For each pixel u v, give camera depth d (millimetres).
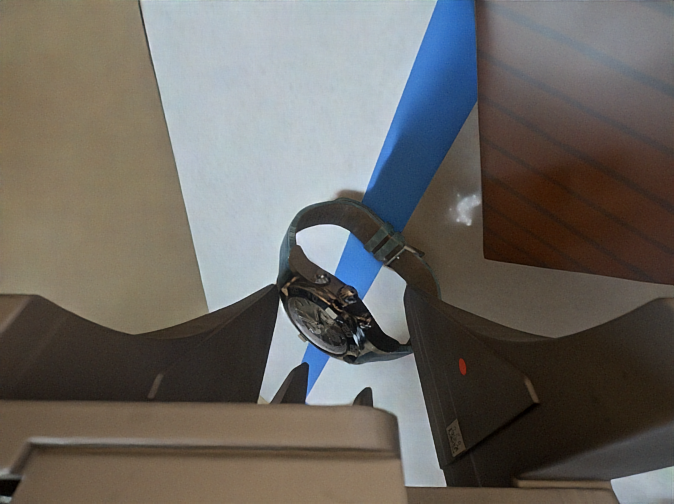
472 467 82
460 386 86
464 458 87
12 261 224
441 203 142
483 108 74
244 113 189
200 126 226
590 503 61
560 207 76
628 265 74
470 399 80
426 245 162
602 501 61
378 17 115
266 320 128
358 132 148
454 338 88
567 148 69
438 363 103
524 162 75
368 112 139
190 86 206
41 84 178
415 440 308
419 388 247
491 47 67
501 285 148
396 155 142
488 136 77
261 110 179
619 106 60
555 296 134
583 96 62
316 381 388
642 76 56
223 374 87
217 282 405
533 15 60
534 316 146
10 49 160
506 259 92
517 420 61
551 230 80
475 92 110
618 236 72
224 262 350
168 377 60
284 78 156
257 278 319
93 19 179
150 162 264
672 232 66
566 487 63
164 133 258
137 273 333
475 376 76
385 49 120
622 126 61
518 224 84
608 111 61
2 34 155
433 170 136
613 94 60
